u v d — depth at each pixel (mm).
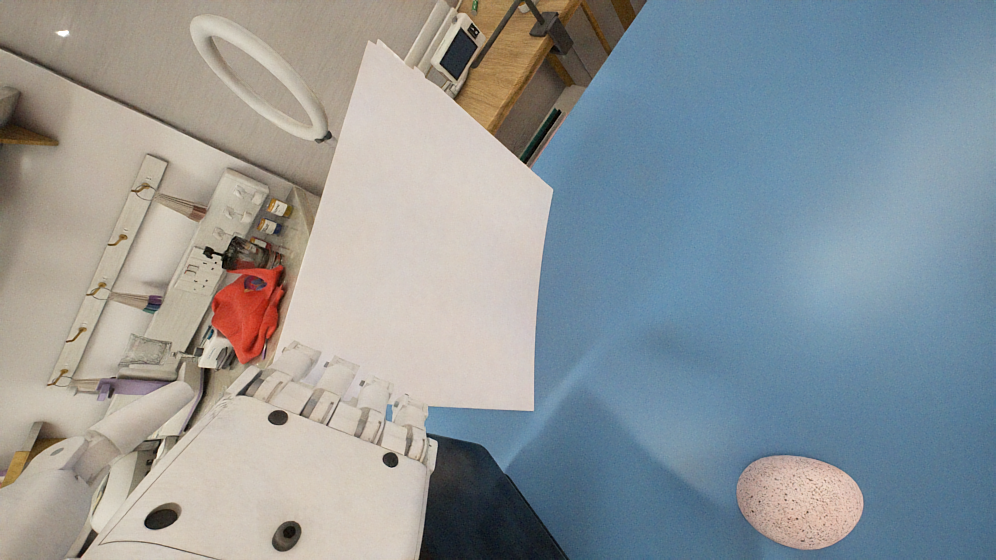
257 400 115
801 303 313
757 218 354
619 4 772
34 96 728
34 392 1012
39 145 767
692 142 423
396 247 321
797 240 328
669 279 393
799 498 237
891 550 243
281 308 805
